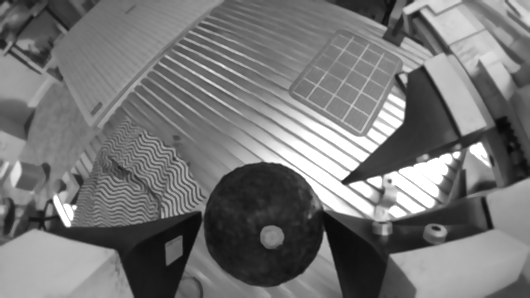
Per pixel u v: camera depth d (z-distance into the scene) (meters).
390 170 0.093
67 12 1.839
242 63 0.548
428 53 0.486
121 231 0.057
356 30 0.542
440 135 0.068
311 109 0.474
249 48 0.566
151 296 0.050
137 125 0.539
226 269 0.086
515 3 0.658
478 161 0.338
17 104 1.844
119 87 0.658
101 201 0.394
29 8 1.164
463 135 0.060
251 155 0.470
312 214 0.085
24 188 1.433
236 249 0.075
